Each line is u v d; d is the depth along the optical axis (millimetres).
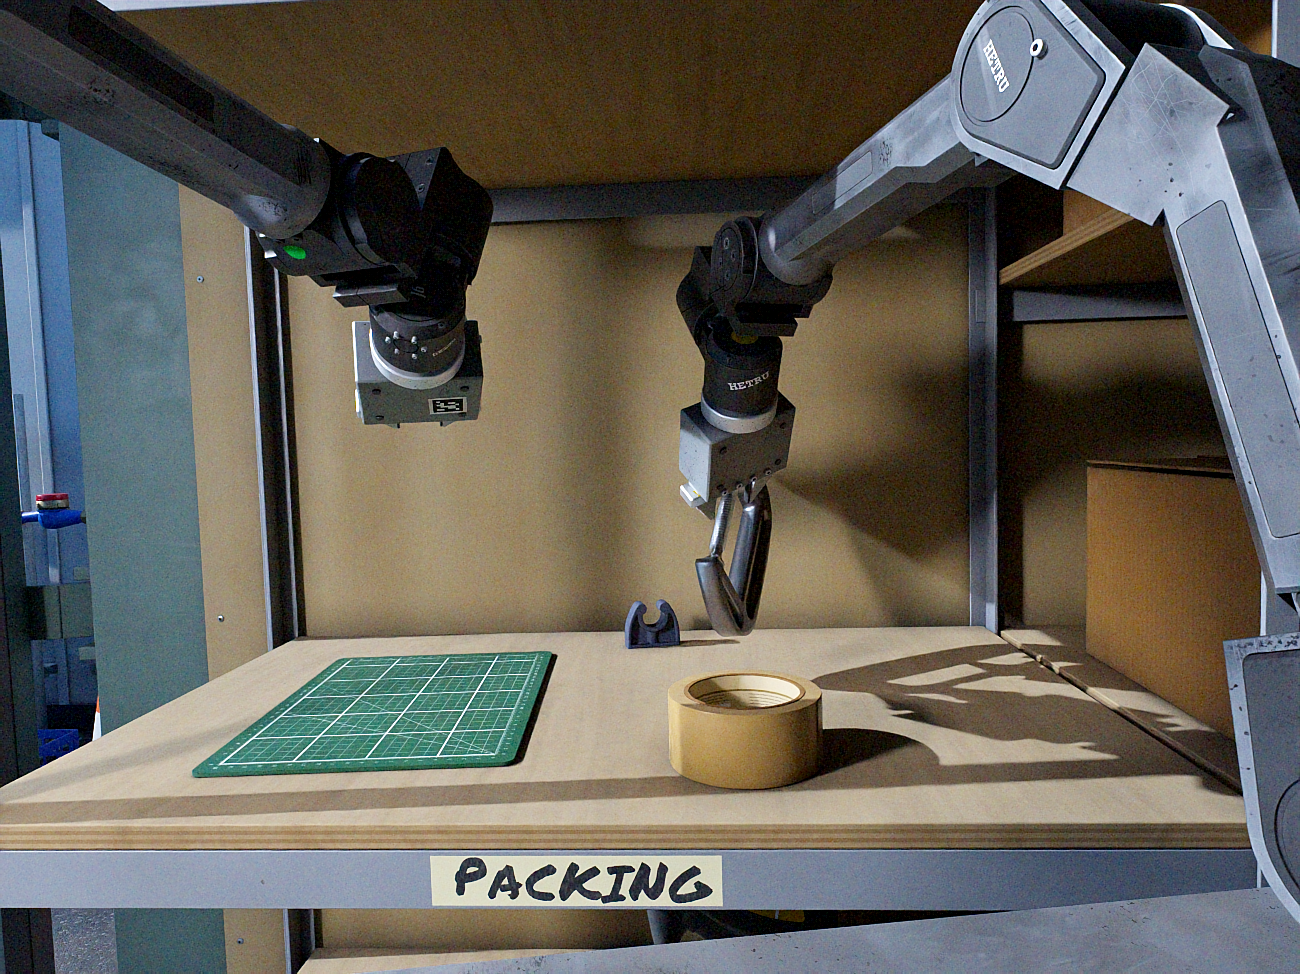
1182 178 274
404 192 463
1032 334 933
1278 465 250
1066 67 294
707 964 377
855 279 940
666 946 391
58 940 1906
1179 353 927
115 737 654
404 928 1017
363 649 915
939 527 952
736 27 583
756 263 565
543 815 497
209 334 982
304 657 887
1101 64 283
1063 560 948
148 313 997
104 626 1025
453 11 551
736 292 576
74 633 1078
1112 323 928
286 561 984
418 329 507
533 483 973
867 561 959
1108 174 290
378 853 493
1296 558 246
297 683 790
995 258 894
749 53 623
